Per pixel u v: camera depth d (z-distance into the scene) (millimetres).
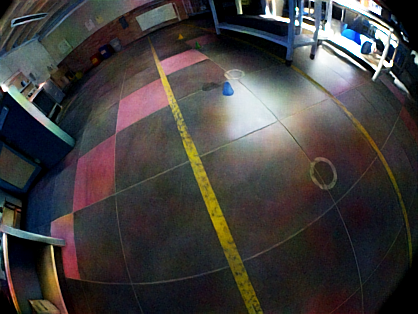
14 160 683
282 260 373
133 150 817
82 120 1352
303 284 290
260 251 417
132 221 599
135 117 981
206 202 563
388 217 210
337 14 1562
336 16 1675
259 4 2869
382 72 552
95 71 2870
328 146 513
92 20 2357
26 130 654
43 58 2054
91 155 938
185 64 1219
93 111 1345
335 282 228
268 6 1253
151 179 684
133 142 852
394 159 290
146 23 3171
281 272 350
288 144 583
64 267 517
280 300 287
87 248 570
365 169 384
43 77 2199
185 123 806
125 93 1265
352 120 516
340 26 582
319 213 406
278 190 506
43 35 1562
